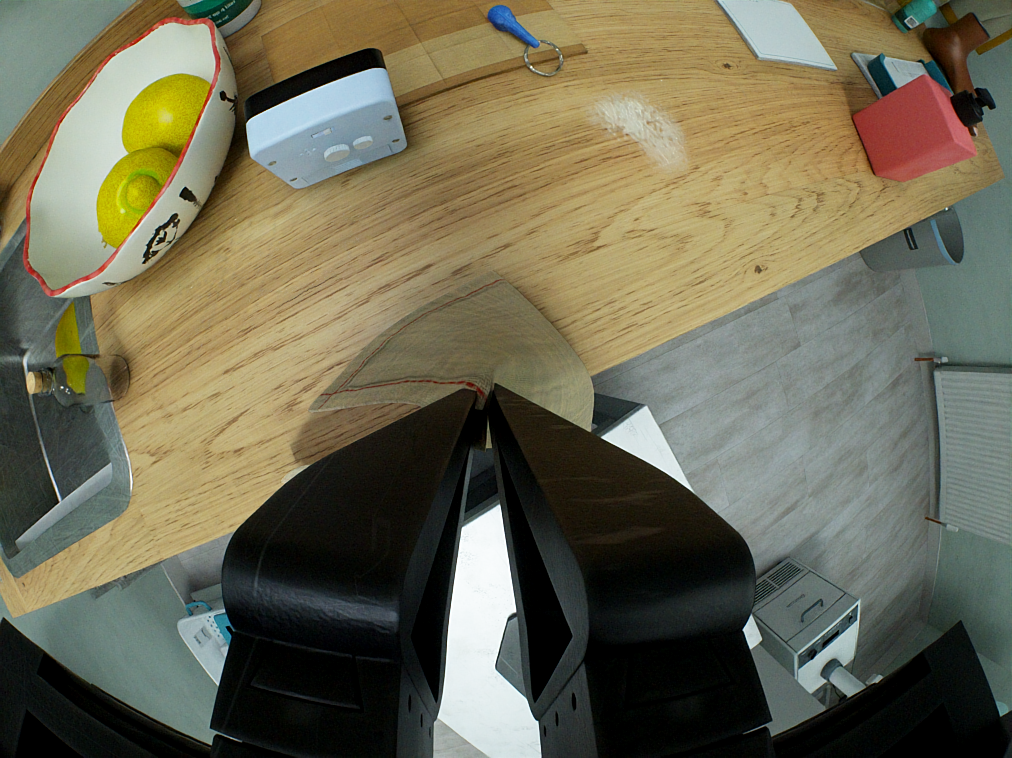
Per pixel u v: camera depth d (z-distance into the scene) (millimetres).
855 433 1300
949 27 204
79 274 183
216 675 893
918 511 1395
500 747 480
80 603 573
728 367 1224
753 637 506
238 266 242
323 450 255
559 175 258
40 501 324
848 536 1332
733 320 1217
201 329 242
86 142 170
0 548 210
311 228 246
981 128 322
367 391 118
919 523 1404
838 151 279
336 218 247
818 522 1304
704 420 1226
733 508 1256
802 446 1272
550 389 153
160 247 185
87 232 198
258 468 251
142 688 622
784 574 1189
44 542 224
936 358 1180
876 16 282
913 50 293
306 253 247
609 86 257
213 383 245
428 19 236
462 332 141
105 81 146
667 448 470
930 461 1375
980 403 940
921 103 178
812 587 1044
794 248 277
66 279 168
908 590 1441
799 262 278
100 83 143
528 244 259
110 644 605
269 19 225
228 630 853
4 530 227
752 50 262
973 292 895
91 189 195
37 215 145
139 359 236
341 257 249
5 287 221
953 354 1106
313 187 244
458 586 458
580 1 249
